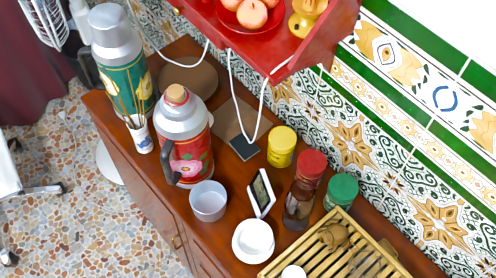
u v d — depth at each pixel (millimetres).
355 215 1296
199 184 1278
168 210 1385
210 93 1481
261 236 1244
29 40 2146
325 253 1169
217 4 953
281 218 1291
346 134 1216
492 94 784
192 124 1095
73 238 2132
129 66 1242
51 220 2175
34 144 2381
